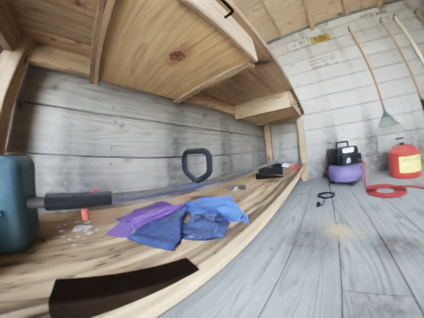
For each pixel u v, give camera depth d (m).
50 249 0.091
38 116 0.261
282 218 0.647
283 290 0.199
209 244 0.233
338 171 0.911
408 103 0.688
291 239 0.435
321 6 1.194
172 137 0.802
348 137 1.186
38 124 0.260
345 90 1.231
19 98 0.195
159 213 0.343
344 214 0.484
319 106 1.456
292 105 0.890
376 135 0.954
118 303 0.061
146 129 0.677
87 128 0.433
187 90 0.633
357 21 1.017
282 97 0.932
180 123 0.865
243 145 1.433
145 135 0.667
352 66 1.152
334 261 0.238
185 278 0.133
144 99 0.687
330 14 1.229
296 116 1.256
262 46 0.491
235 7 0.320
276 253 0.368
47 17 0.149
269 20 1.669
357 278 0.145
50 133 0.299
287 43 1.770
